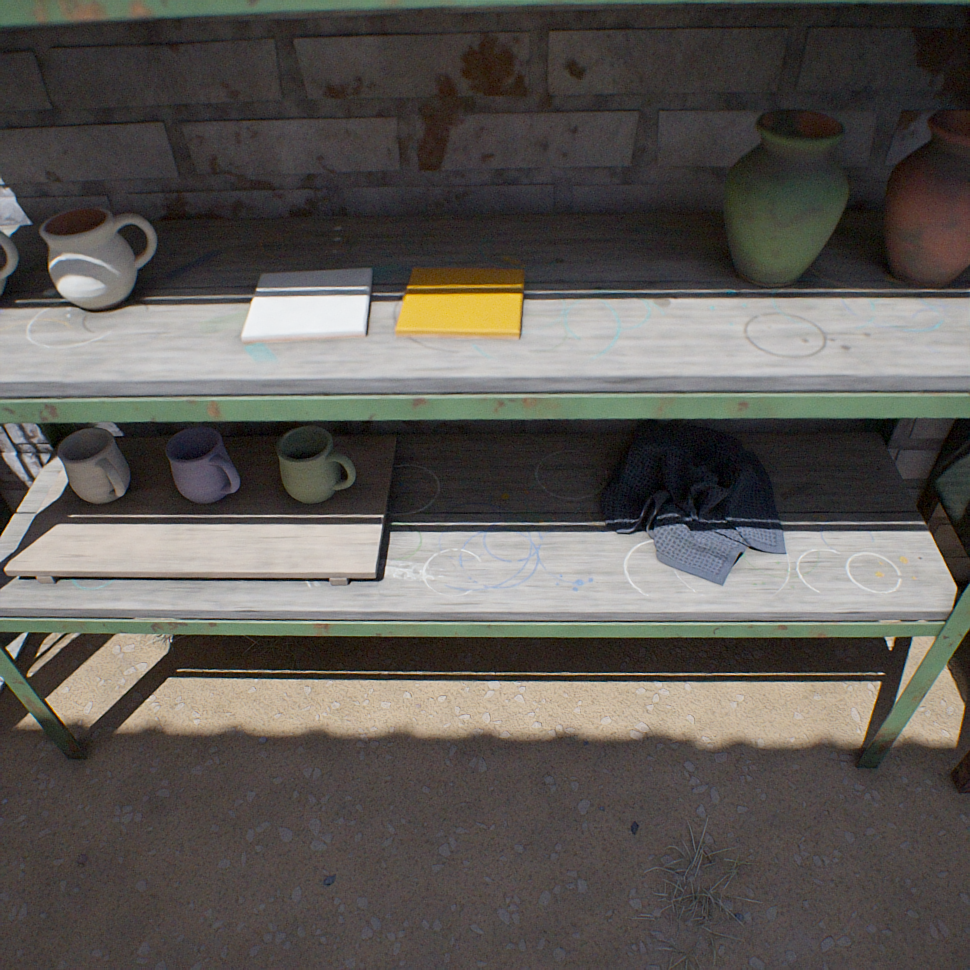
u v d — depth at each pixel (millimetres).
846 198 823
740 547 1118
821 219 815
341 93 971
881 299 876
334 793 1315
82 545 1119
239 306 901
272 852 1247
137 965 1132
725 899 1178
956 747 1338
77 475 1129
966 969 1095
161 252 1002
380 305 893
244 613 1074
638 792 1302
